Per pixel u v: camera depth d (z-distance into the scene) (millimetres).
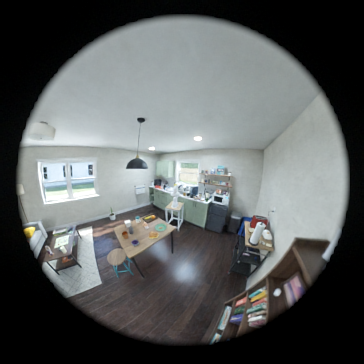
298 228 284
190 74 310
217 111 704
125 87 349
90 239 1082
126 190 2785
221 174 2214
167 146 2427
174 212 2793
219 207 1922
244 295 258
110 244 1217
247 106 501
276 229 624
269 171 1215
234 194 2151
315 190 191
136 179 3098
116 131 1102
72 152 1142
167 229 1220
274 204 862
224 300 412
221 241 1669
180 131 1344
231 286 599
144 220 1363
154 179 3675
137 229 1113
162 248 1476
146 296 476
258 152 1643
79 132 717
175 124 1092
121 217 2347
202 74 301
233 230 1880
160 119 940
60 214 862
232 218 1901
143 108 672
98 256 817
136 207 3170
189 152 2921
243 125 851
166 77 334
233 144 1713
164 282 750
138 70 238
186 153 3001
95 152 1727
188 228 2245
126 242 810
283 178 704
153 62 204
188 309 354
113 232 1601
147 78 320
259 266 581
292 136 441
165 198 3009
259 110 486
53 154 673
